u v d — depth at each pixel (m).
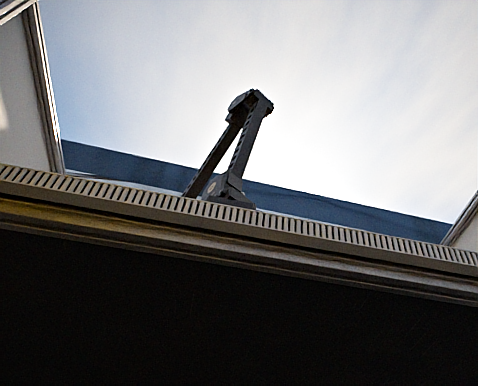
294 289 0.932
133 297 0.962
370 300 0.955
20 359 1.169
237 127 1.251
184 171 2.749
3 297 0.970
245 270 0.889
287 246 0.821
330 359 1.142
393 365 1.159
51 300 0.975
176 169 2.743
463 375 1.192
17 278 0.920
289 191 2.886
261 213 0.811
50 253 0.862
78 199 0.742
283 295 0.948
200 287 0.932
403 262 0.844
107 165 2.600
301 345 1.094
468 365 1.153
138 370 1.202
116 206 0.752
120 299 0.968
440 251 0.857
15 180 0.724
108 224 0.755
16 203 0.745
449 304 0.961
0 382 1.268
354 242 0.815
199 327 1.043
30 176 0.739
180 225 0.794
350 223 2.813
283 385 1.253
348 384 1.242
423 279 0.845
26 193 0.734
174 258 0.867
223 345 1.101
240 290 0.937
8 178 0.723
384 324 1.021
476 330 1.033
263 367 1.179
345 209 2.911
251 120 1.125
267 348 1.107
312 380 1.228
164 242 0.767
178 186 2.632
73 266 0.889
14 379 1.253
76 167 2.518
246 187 2.800
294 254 0.824
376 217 2.927
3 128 1.406
